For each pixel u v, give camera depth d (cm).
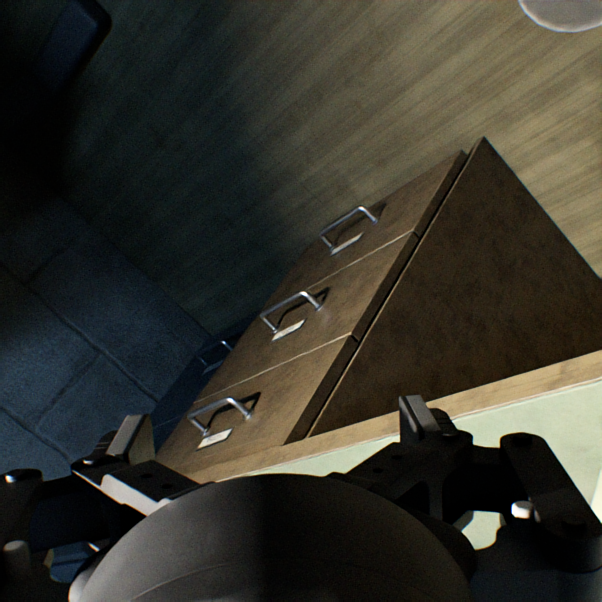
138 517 18.8
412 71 122.8
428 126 128.7
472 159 121.5
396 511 12.9
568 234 131.8
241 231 168.9
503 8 109.6
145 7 137.2
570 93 114.1
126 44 145.3
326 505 12.0
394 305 101.6
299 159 146.5
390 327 100.0
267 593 9.5
